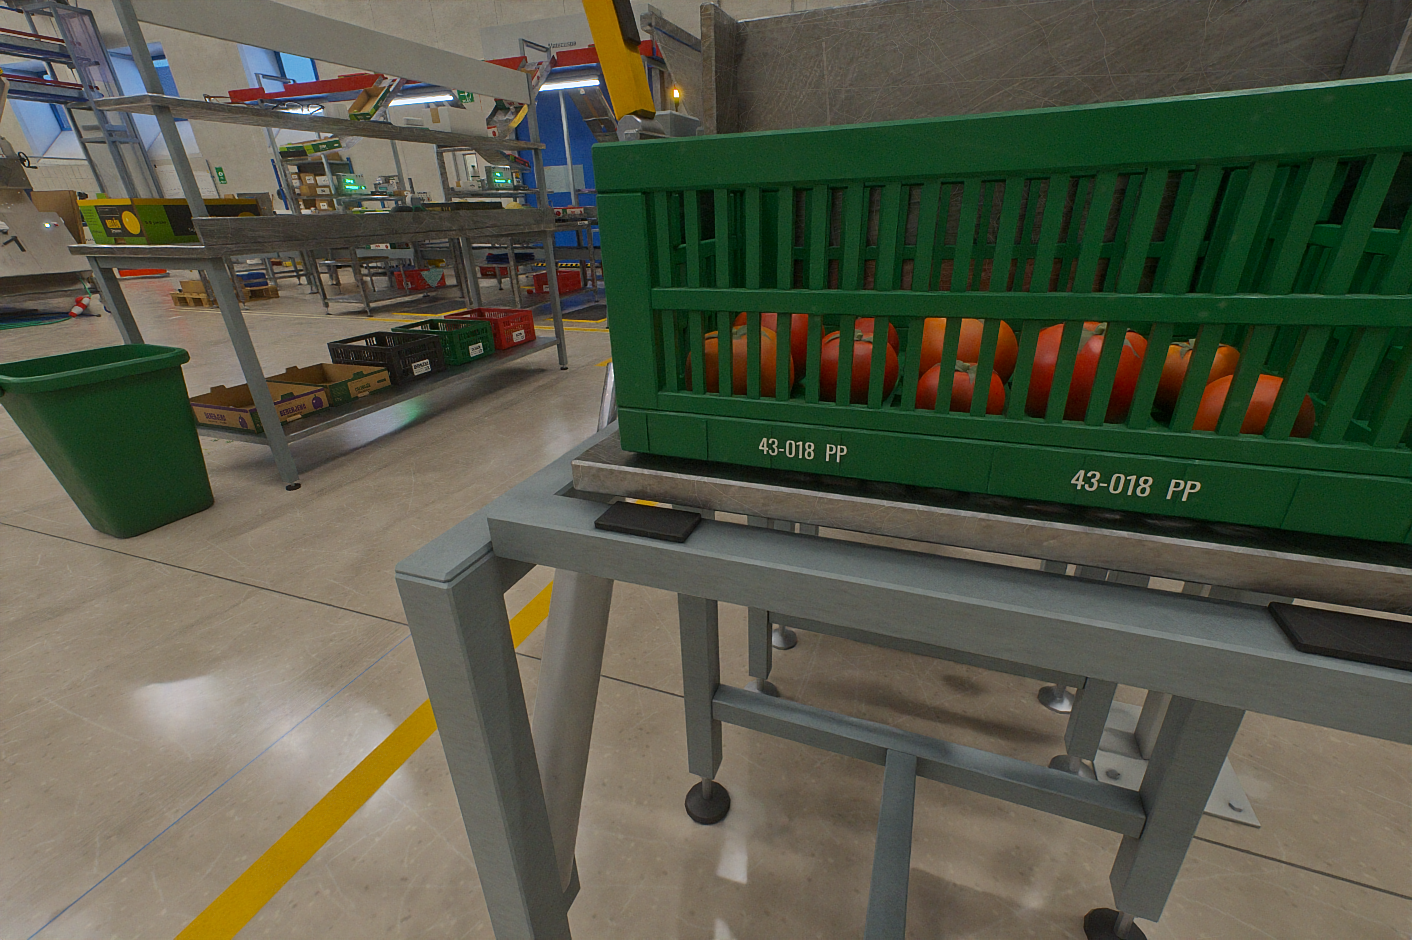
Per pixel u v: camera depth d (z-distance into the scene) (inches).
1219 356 14.54
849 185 11.31
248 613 62.62
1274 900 35.00
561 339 147.68
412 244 275.51
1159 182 9.75
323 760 45.57
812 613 13.12
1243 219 9.58
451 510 82.29
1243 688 10.52
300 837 40.10
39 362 75.83
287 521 80.94
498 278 298.79
